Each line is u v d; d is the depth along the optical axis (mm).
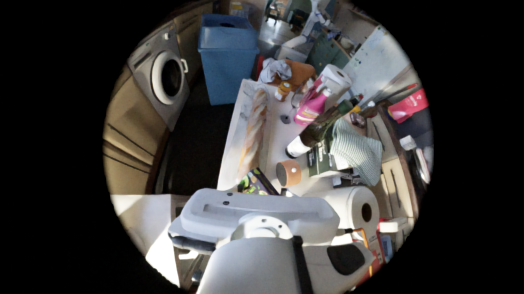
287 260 54
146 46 459
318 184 476
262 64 710
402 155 554
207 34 638
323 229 104
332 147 355
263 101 509
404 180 537
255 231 106
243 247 61
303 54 1941
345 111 240
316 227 103
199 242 87
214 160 1094
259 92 540
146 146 677
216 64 878
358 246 69
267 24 3462
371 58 750
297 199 164
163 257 301
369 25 1167
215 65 883
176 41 738
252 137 417
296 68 688
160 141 851
